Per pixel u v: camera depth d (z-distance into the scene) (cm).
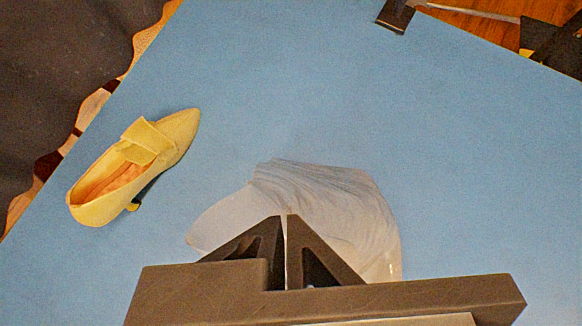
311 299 7.3
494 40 162.6
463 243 53.7
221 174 57.3
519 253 53.2
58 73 53.7
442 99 60.5
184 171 57.5
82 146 59.0
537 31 150.0
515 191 55.9
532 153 57.6
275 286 9.3
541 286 51.8
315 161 57.7
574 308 50.8
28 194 118.3
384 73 62.1
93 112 154.8
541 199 55.4
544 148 57.8
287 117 59.9
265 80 62.0
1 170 51.1
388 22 63.7
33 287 52.6
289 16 65.7
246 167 57.5
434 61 62.7
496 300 7.0
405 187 56.3
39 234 54.9
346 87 61.4
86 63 56.1
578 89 60.8
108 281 52.8
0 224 54.3
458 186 56.2
